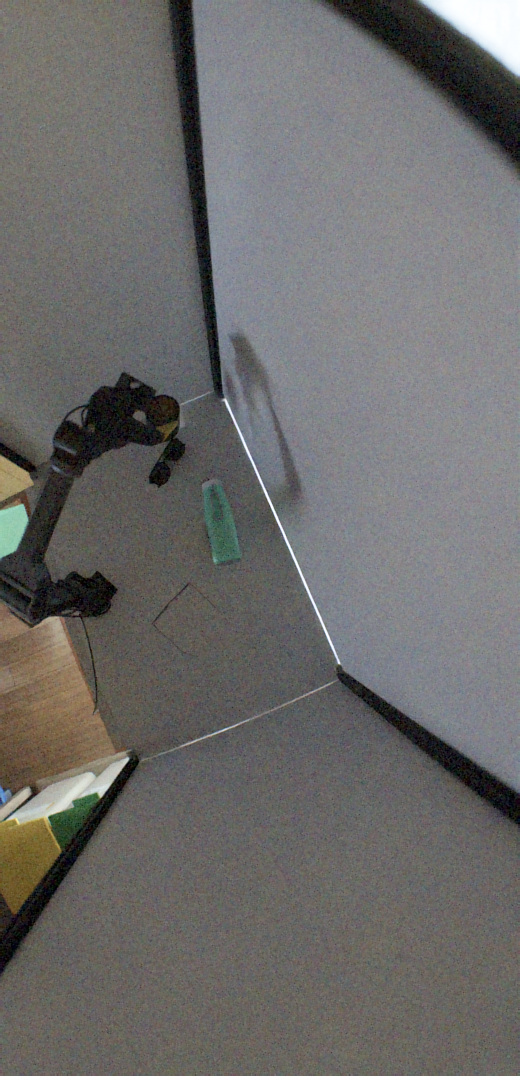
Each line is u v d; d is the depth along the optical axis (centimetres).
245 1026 19.1
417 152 17.0
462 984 17.1
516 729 29.0
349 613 73.1
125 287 67.8
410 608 43.8
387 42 12.6
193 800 63.7
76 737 168.3
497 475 22.6
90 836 59.4
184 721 100.0
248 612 106.7
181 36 31.3
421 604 40.5
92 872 47.4
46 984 26.3
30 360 73.4
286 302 43.7
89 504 111.1
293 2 17.8
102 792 123.7
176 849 48.7
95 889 42.8
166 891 39.2
